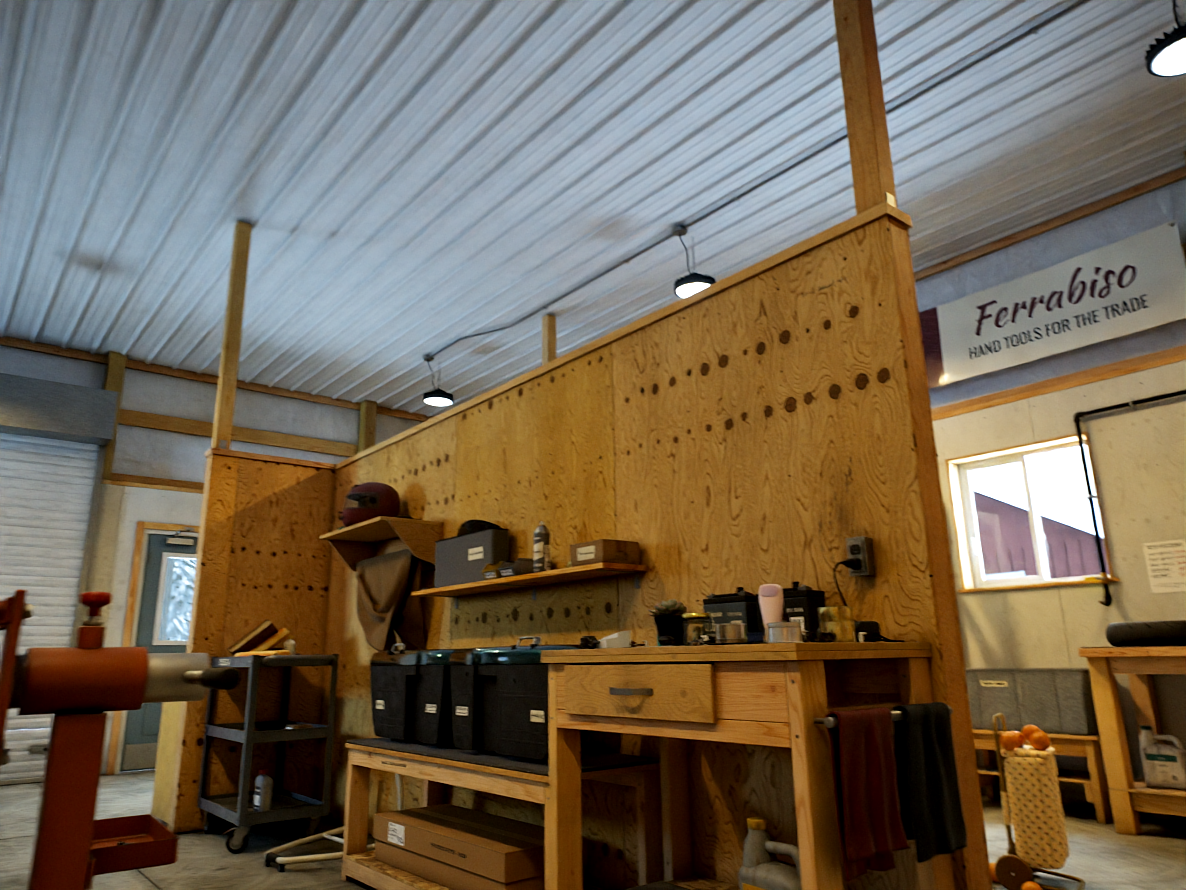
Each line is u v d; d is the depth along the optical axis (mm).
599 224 5453
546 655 2381
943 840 1789
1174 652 3876
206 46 3813
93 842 1318
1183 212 4854
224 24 3667
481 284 6294
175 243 5601
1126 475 4736
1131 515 4686
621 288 6405
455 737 2966
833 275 2458
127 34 3740
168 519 7485
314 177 4868
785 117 4400
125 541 7228
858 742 1681
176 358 7702
